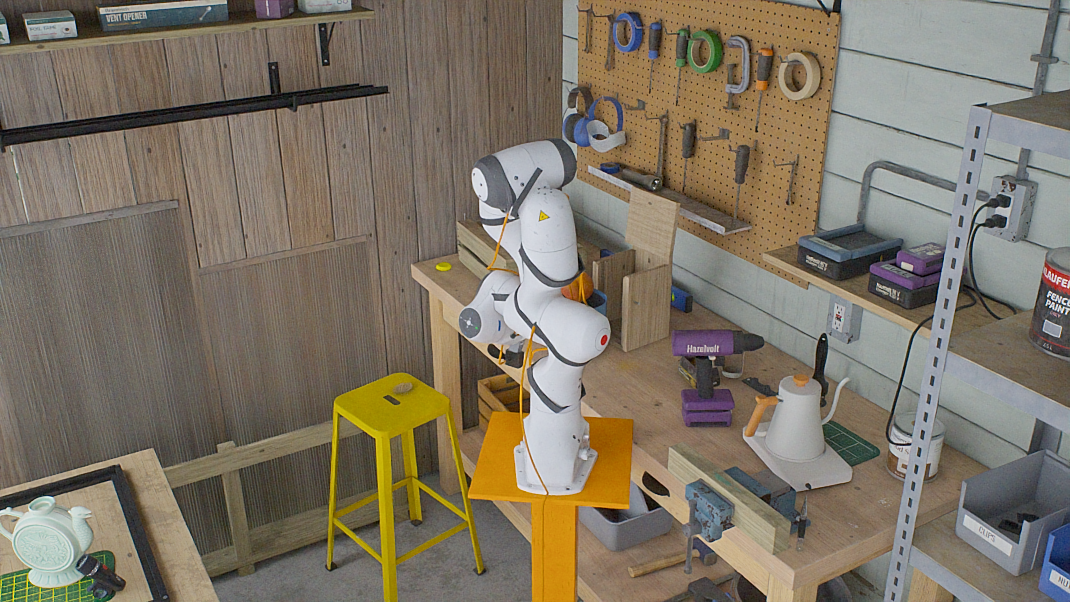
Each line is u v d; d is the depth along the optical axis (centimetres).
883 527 204.8
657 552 298.6
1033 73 194.5
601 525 298.7
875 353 246.4
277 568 331.4
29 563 207.9
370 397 304.4
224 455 306.6
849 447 231.0
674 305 301.8
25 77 261.7
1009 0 195.5
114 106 275.2
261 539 334.3
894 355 241.2
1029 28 193.1
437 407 298.5
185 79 282.0
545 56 337.5
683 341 231.4
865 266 223.5
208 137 291.0
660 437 236.6
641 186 303.4
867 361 249.3
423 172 330.2
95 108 272.9
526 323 209.0
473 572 328.3
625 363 269.8
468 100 328.9
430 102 322.3
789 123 251.1
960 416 229.0
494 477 217.3
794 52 244.4
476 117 332.7
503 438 231.4
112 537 224.2
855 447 231.0
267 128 298.7
